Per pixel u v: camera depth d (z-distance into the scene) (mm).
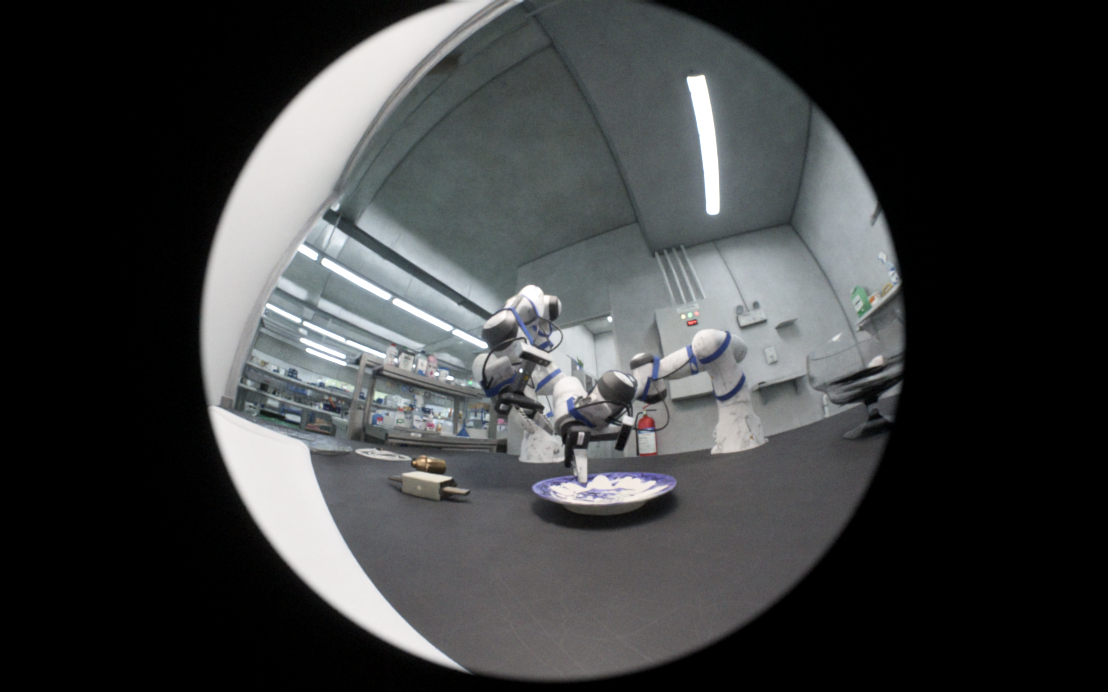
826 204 880
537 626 52
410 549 107
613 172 2034
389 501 194
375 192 1870
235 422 54
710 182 1340
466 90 1064
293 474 64
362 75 185
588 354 5114
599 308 2445
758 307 1552
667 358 832
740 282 1728
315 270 2628
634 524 179
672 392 1602
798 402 1132
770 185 1245
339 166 521
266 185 176
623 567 104
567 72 1102
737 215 1650
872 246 538
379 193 1990
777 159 999
